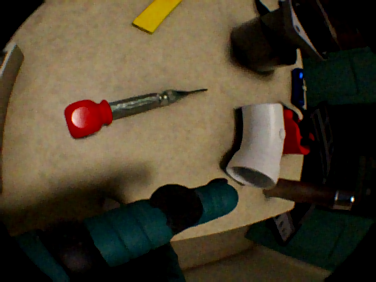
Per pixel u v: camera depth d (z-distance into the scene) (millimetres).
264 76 247
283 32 160
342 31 1039
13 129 97
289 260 1251
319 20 122
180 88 175
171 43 169
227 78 207
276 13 142
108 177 142
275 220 585
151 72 160
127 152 151
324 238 968
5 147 93
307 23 129
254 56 201
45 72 110
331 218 1031
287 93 282
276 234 582
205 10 192
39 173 110
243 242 1590
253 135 185
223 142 204
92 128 112
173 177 173
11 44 69
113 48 140
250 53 201
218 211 60
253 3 252
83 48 125
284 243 634
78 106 105
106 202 129
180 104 176
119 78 145
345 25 984
